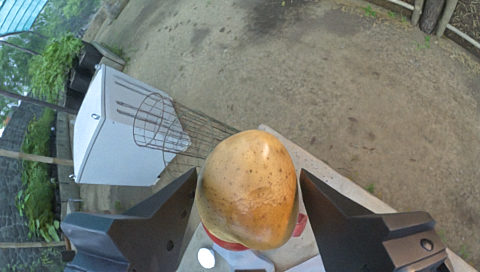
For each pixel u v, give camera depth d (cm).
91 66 164.3
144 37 194.6
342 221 8.0
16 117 232.7
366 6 93.1
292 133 104.4
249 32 124.1
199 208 12.1
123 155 93.5
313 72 103.3
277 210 10.9
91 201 203.1
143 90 110.4
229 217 10.7
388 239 5.5
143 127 90.8
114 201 169.4
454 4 45.9
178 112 139.1
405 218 5.6
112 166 93.0
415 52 81.7
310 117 101.8
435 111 77.3
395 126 85.2
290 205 11.5
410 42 82.9
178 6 174.8
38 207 155.5
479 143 65.5
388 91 87.5
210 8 147.8
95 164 81.7
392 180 83.4
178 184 9.5
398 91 85.5
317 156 98.2
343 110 95.5
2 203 100.5
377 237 5.8
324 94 100.0
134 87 102.3
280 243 11.3
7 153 41.8
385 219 5.6
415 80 81.9
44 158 76.0
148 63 173.2
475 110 66.7
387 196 83.5
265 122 110.8
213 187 11.1
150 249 6.5
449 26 61.9
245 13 128.9
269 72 113.6
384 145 86.4
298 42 108.9
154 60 168.6
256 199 10.7
